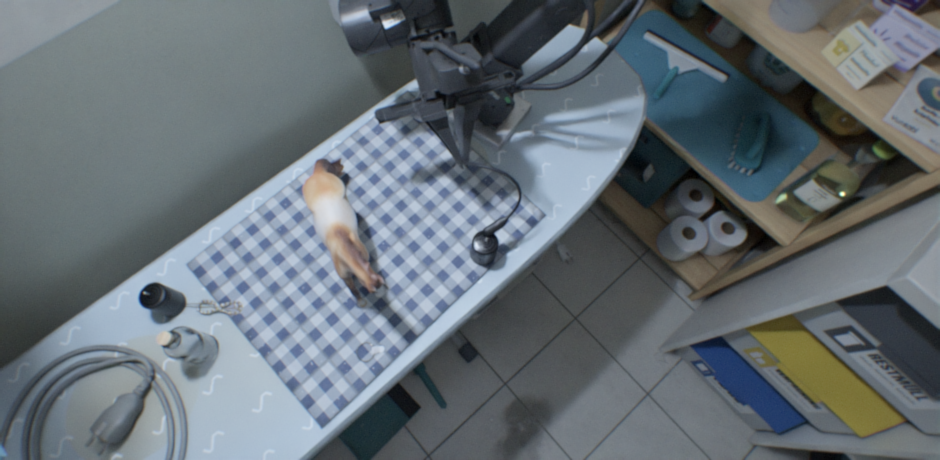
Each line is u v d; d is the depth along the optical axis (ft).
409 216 2.330
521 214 2.338
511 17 1.918
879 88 2.682
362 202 2.352
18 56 1.423
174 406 2.044
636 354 4.978
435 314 2.173
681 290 5.203
